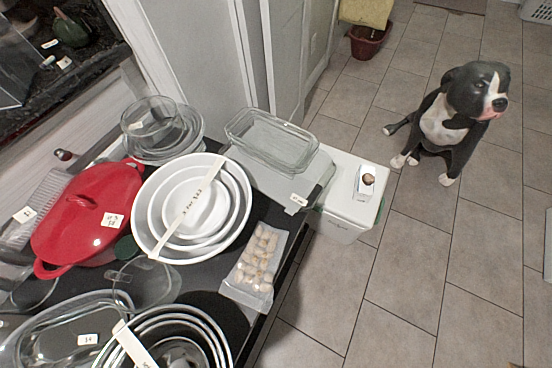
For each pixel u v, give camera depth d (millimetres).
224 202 639
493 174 1444
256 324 882
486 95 816
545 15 2232
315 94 1834
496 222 1290
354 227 989
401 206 1347
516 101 1759
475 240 1242
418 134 1256
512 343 1016
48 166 593
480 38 2183
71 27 567
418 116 1173
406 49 2114
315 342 1030
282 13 817
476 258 1196
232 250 640
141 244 513
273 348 1021
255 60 935
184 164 646
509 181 1417
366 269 1178
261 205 707
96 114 648
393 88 1855
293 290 1135
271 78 935
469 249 1219
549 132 1604
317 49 1679
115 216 557
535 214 1310
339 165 1070
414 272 1167
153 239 566
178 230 583
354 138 1605
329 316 1078
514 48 2095
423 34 2232
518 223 1285
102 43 619
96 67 593
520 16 2340
